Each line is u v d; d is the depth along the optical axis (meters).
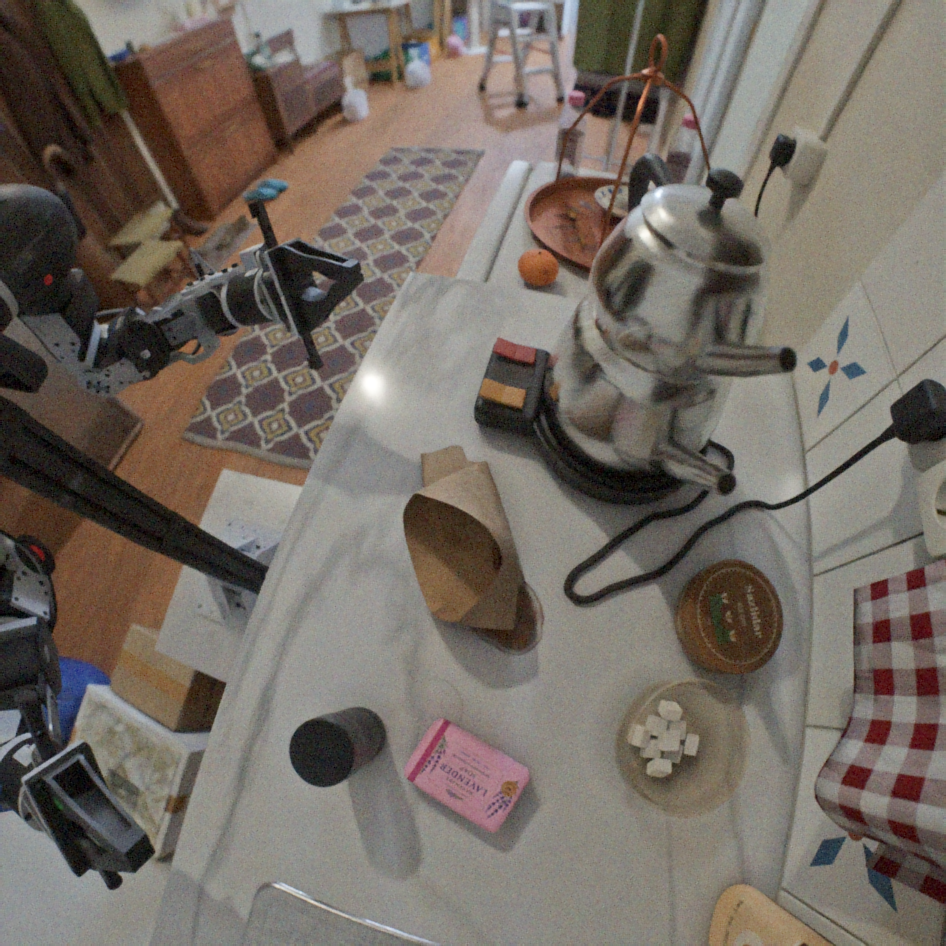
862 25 0.296
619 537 0.390
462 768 0.294
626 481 0.384
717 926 0.234
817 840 0.236
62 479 0.342
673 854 0.276
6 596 0.280
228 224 2.200
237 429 1.539
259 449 1.496
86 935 0.445
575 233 0.653
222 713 0.339
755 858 0.265
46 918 0.432
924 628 0.168
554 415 0.387
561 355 0.353
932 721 0.148
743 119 1.076
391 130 2.654
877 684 0.193
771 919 0.198
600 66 1.285
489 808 0.279
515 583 0.349
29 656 0.265
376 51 3.442
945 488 0.200
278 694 0.347
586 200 0.701
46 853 0.565
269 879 0.277
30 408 1.064
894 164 0.278
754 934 0.198
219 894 0.268
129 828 0.176
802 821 0.261
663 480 0.393
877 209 0.309
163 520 0.517
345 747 0.244
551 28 2.386
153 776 0.802
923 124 0.235
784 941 0.175
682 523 0.400
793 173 0.442
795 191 0.483
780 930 0.185
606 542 0.396
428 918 0.265
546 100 2.884
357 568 0.395
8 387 0.288
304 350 1.690
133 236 1.762
